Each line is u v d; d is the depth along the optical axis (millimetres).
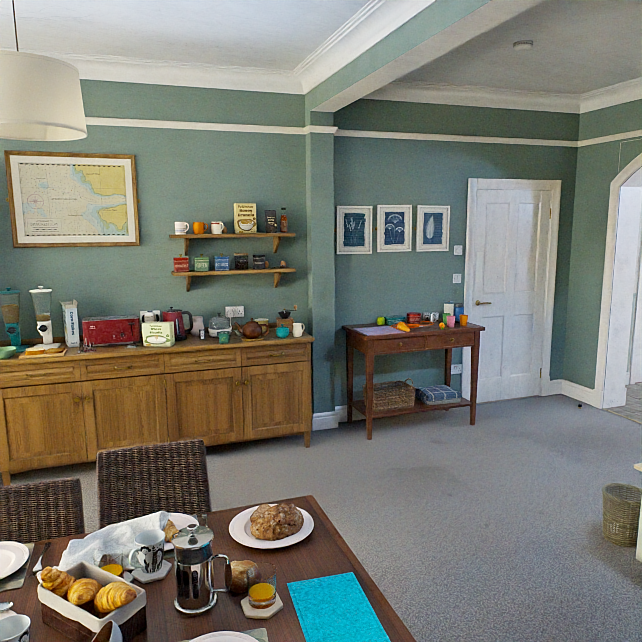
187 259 4307
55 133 2516
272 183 4581
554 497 3682
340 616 1455
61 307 4213
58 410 3835
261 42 3672
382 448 4507
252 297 4680
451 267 5256
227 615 1468
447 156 5057
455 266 5269
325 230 4668
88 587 1393
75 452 3918
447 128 5013
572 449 4456
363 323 5052
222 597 1539
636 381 6270
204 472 2247
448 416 5239
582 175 5472
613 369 5391
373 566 2957
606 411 5342
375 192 4887
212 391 4167
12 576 1631
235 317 4660
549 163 5426
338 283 4911
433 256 5175
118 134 4150
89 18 3222
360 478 3980
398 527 3334
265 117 4478
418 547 3127
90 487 3876
